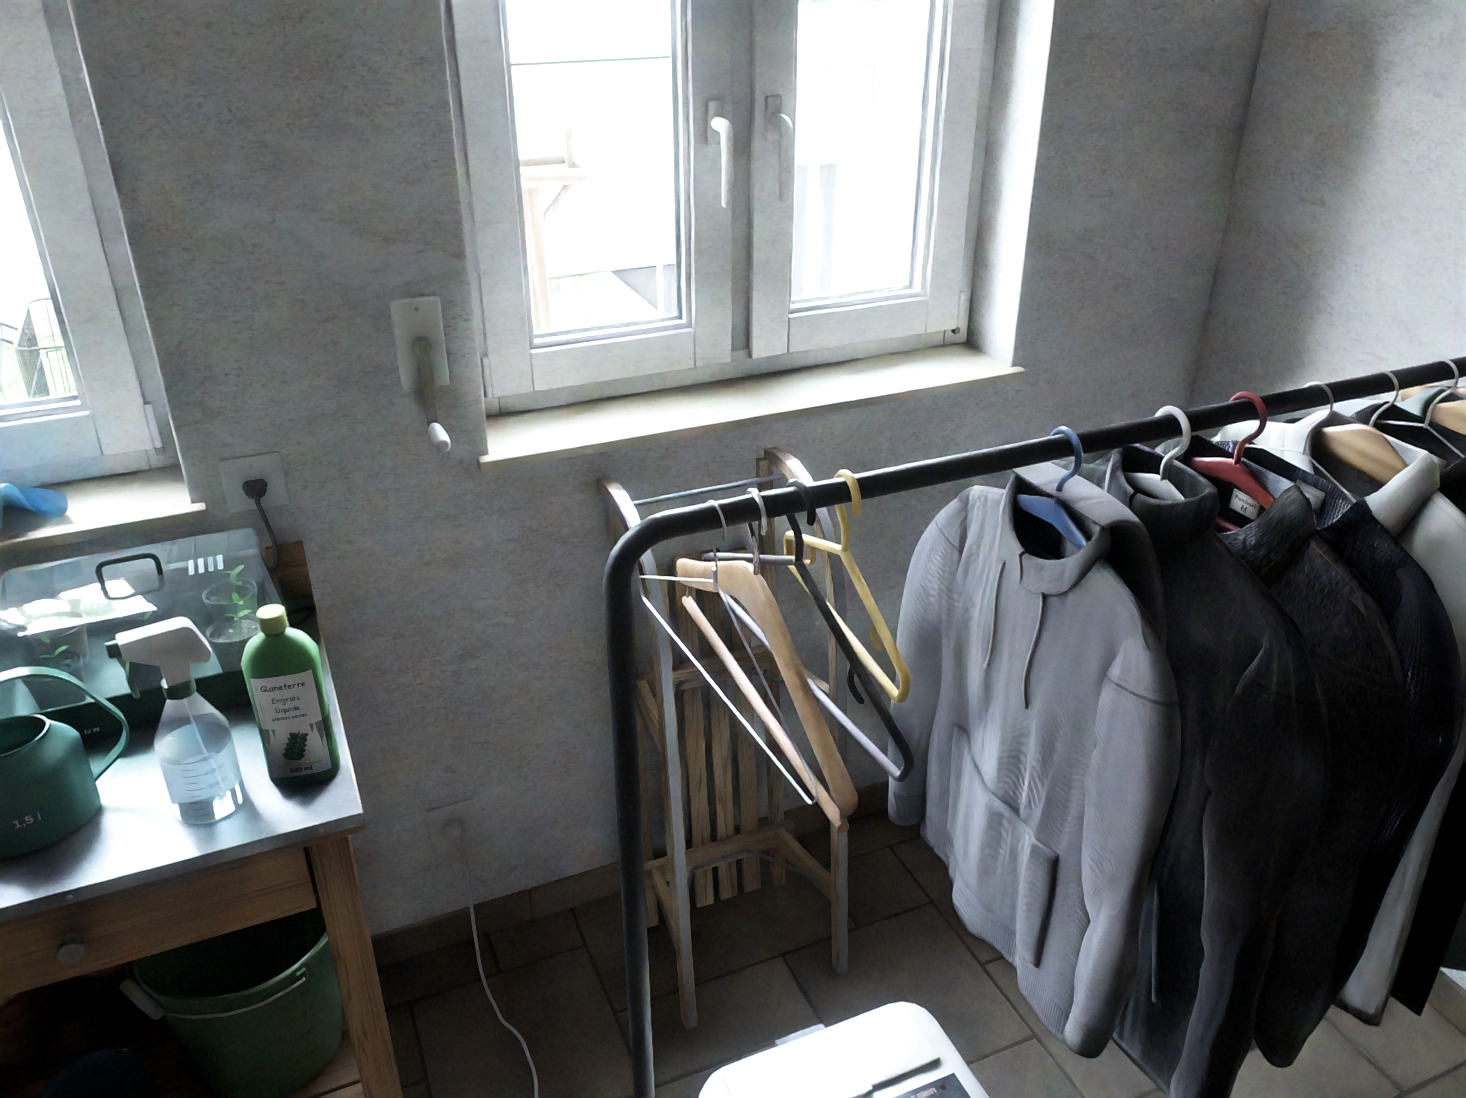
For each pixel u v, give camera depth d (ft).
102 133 4.851
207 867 4.426
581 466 6.434
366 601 6.273
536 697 6.996
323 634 6.257
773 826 7.735
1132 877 3.853
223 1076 5.554
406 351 5.712
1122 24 6.574
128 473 5.963
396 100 5.248
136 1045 5.983
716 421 6.572
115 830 4.497
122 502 5.681
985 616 4.411
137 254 5.099
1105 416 7.851
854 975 7.358
